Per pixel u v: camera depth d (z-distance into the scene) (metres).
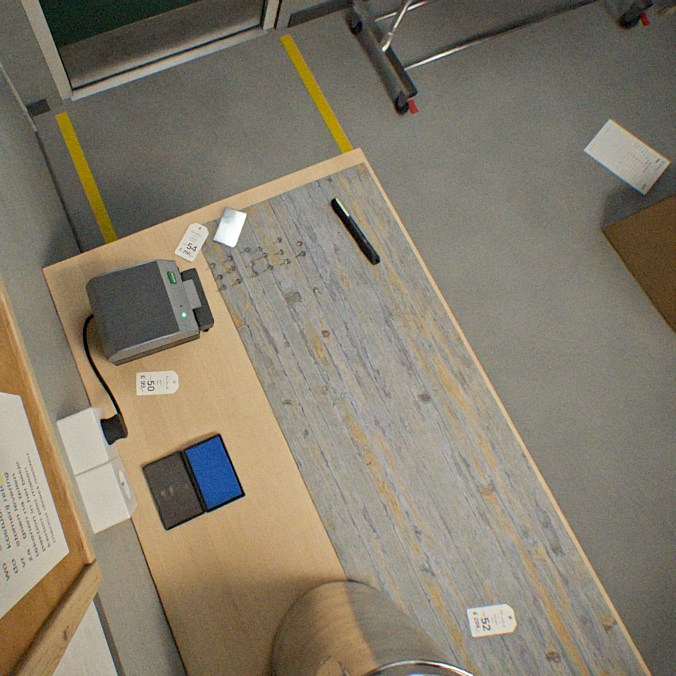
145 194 1.903
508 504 0.797
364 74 2.047
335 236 0.906
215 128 1.977
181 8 1.830
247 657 0.742
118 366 0.846
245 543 0.781
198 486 0.796
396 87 2.034
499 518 0.792
